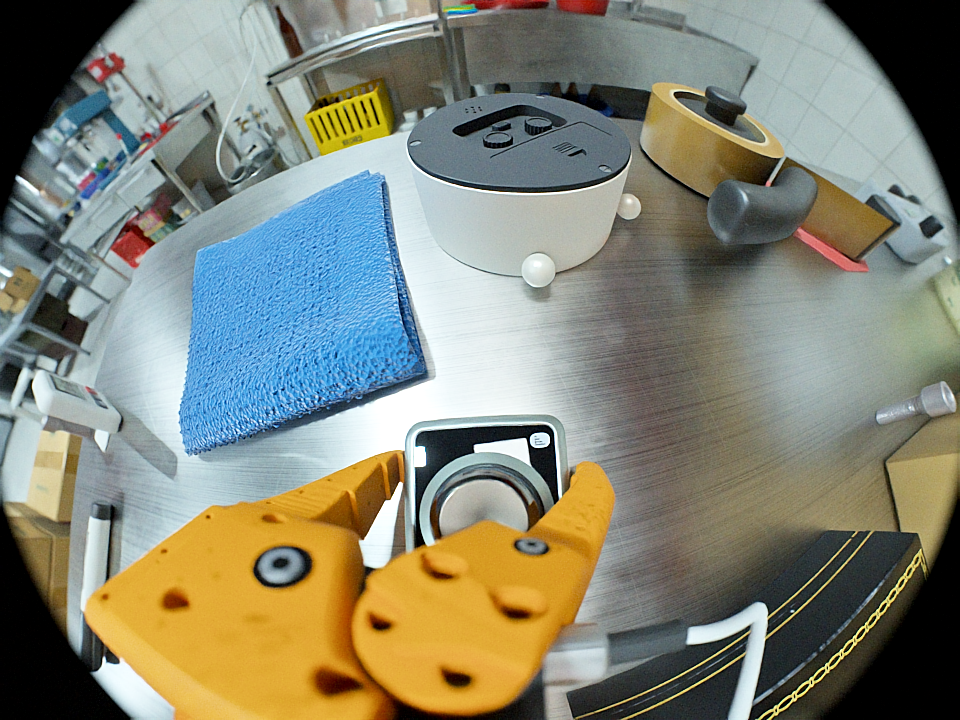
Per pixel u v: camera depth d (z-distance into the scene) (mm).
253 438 123
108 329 1520
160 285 187
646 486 103
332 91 1265
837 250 136
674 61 740
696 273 136
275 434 123
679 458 105
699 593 81
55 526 223
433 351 131
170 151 852
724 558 85
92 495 112
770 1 392
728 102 111
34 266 1476
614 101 1402
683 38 627
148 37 496
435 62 1228
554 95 1284
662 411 113
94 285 2012
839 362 106
